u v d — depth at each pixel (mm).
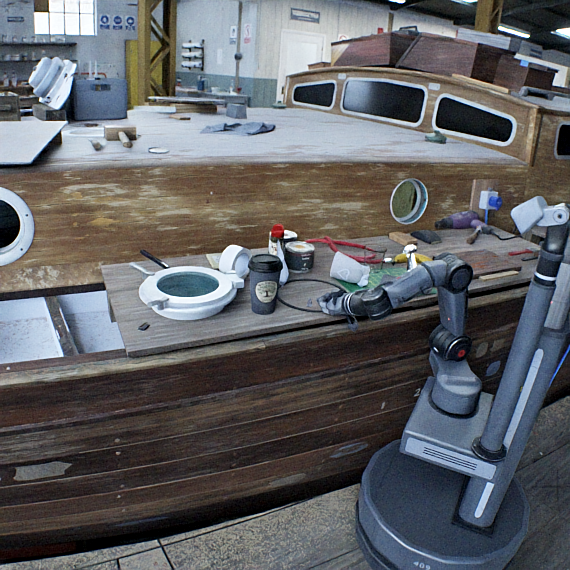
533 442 1965
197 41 9906
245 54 8365
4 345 1529
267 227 1975
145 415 1233
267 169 1894
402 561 1237
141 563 1350
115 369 1130
